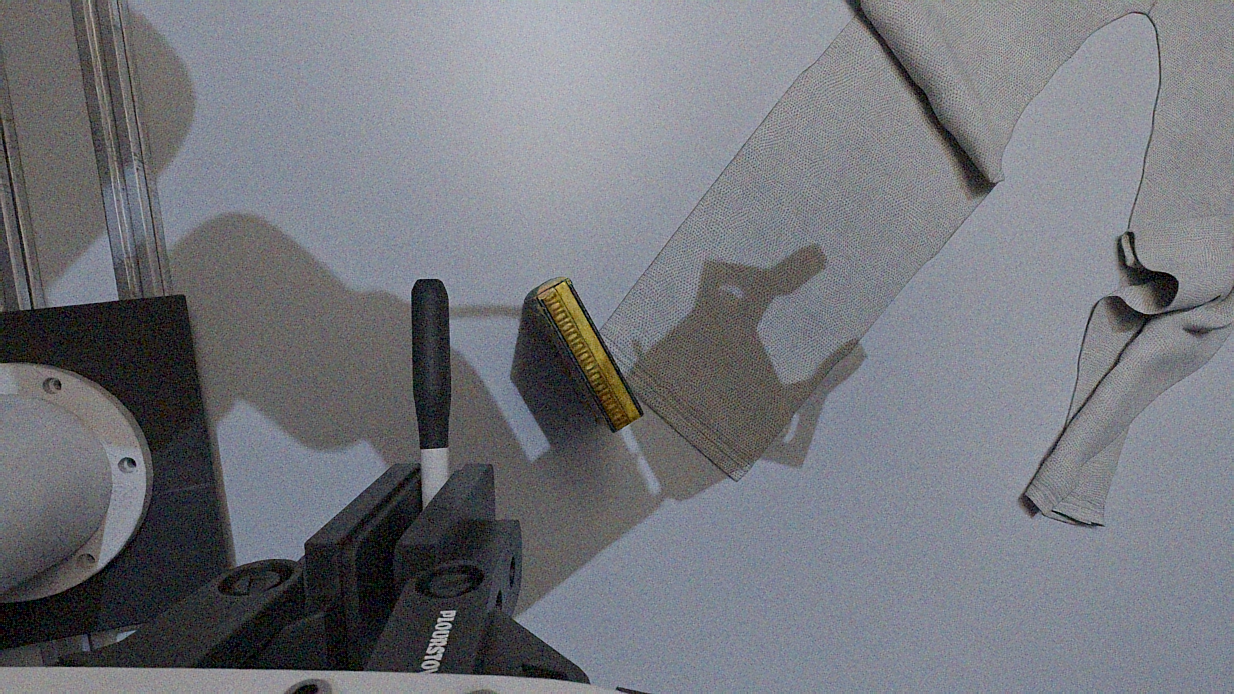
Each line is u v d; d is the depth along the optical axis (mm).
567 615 433
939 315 481
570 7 418
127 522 345
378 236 400
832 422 467
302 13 387
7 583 282
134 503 346
